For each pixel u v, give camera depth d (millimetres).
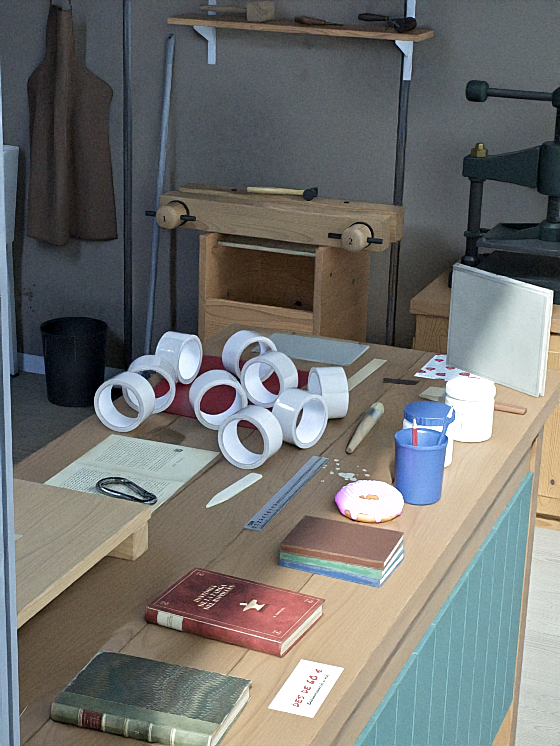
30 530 2018
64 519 2055
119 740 1661
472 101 4368
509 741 3136
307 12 4808
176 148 5121
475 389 2549
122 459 2440
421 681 2286
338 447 2523
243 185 5067
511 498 2807
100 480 2326
